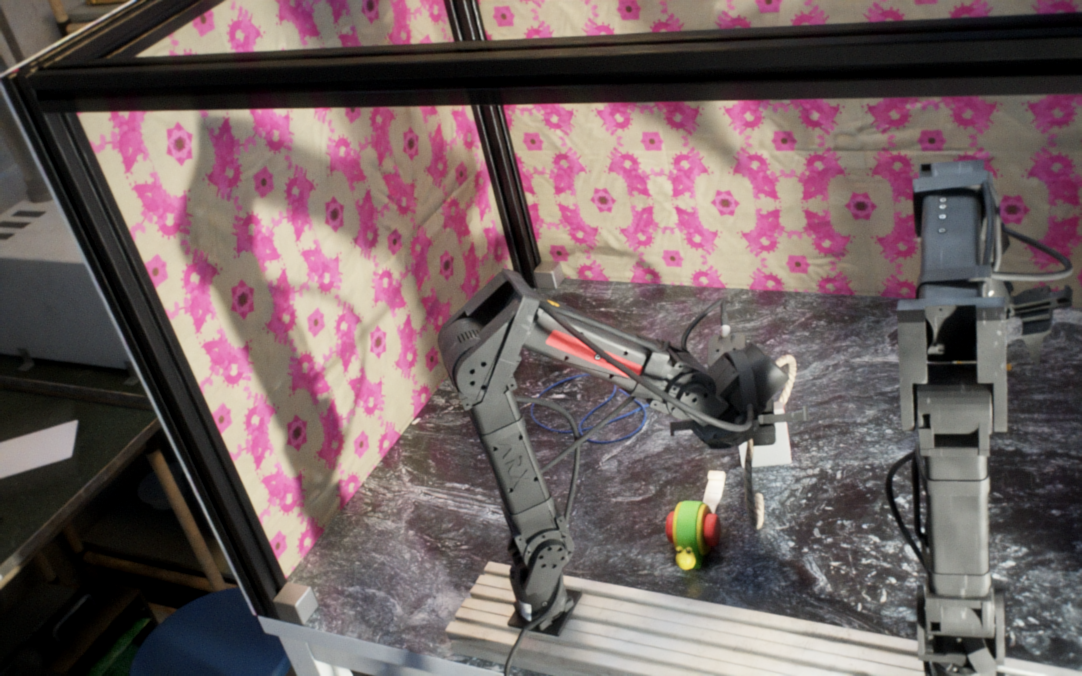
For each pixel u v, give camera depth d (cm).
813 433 167.5
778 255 195.4
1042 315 124.2
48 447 229.2
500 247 212.0
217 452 146.9
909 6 163.4
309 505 169.5
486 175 205.9
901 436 163.1
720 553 152.2
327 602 160.3
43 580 296.7
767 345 187.1
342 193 170.9
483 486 173.5
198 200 145.9
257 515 153.8
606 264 211.8
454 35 192.9
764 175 188.0
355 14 170.5
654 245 204.9
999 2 158.1
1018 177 170.6
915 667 126.6
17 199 278.1
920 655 118.2
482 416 125.8
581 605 144.3
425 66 96.9
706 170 192.0
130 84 112.7
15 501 217.8
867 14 166.4
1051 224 172.5
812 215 188.4
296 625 158.1
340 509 176.0
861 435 165.0
